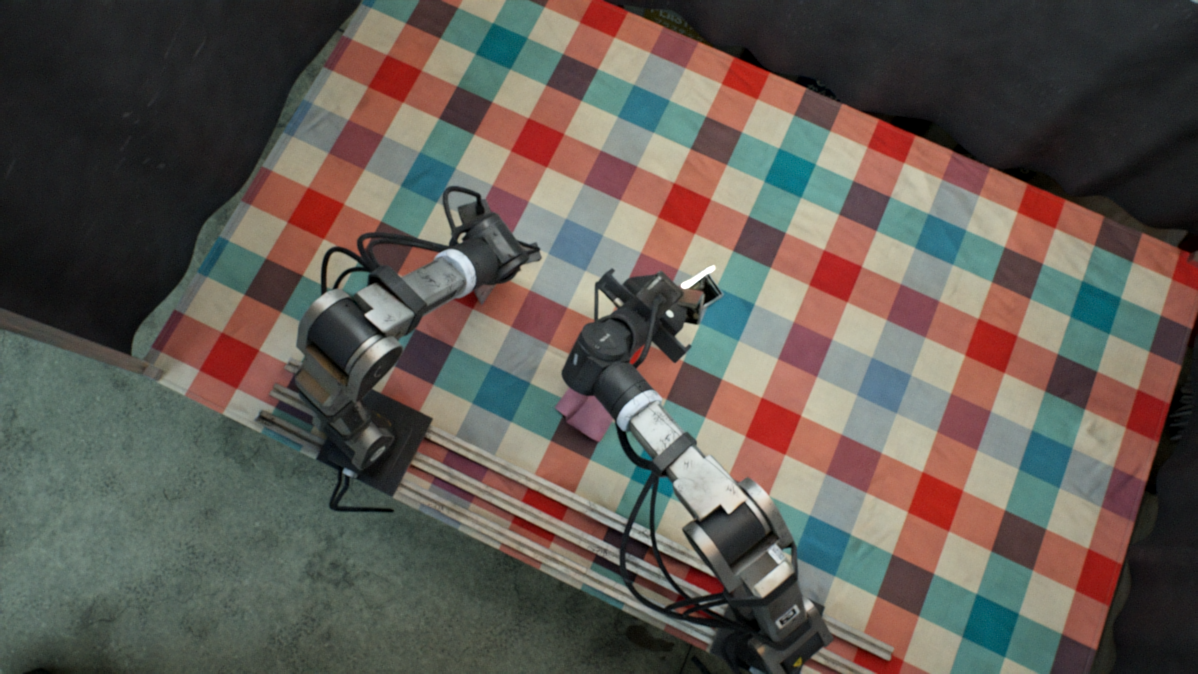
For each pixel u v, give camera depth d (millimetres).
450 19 1422
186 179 1209
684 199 1357
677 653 1881
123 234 1124
